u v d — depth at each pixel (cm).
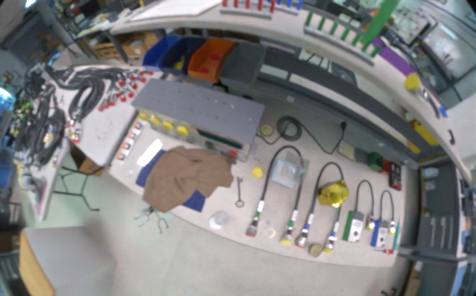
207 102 43.5
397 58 19.0
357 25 340.1
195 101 43.6
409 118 155.7
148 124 65.5
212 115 41.8
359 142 63.8
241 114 42.0
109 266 84.3
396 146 50.0
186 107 42.9
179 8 25.6
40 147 56.9
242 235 50.0
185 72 44.9
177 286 94.6
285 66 46.2
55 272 33.8
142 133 63.8
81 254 70.1
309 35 20.9
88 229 104.8
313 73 43.4
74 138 60.0
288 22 22.7
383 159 56.6
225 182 55.5
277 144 62.4
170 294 90.6
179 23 23.8
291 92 57.8
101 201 117.8
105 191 121.9
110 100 67.1
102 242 102.1
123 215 115.0
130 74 74.9
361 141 64.1
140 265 98.9
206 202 54.1
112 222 111.3
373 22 15.8
